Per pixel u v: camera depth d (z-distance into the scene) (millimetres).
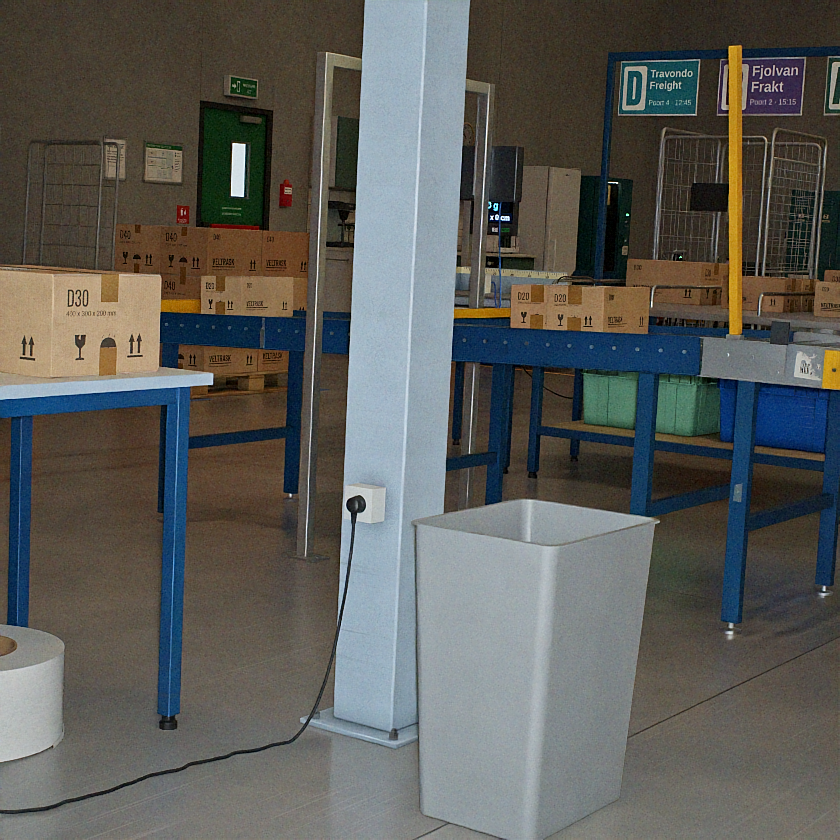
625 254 18322
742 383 4441
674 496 4848
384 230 3340
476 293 5900
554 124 18310
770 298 7178
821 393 6701
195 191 13674
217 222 13981
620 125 19562
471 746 2894
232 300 5900
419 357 3355
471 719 2888
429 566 2904
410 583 3418
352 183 14880
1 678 3125
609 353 4706
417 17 3256
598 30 18887
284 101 14481
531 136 17938
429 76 3277
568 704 2881
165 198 13393
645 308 5087
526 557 2780
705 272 7550
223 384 10545
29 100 12115
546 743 2836
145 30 13004
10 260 12132
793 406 6776
